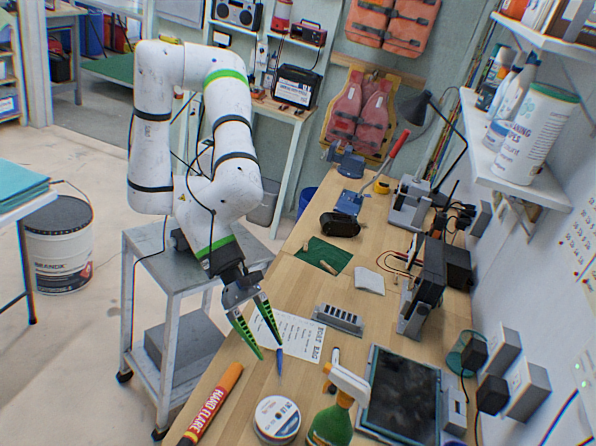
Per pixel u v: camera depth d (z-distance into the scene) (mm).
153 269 1386
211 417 879
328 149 2146
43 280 2156
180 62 1145
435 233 1609
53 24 3595
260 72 2897
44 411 1728
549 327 900
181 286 1341
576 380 687
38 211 2116
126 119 4184
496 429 971
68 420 1721
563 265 933
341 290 1344
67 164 3276
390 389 1046
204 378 974
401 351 1186
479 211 1564
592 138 998
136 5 4315
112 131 3904
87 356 1975
